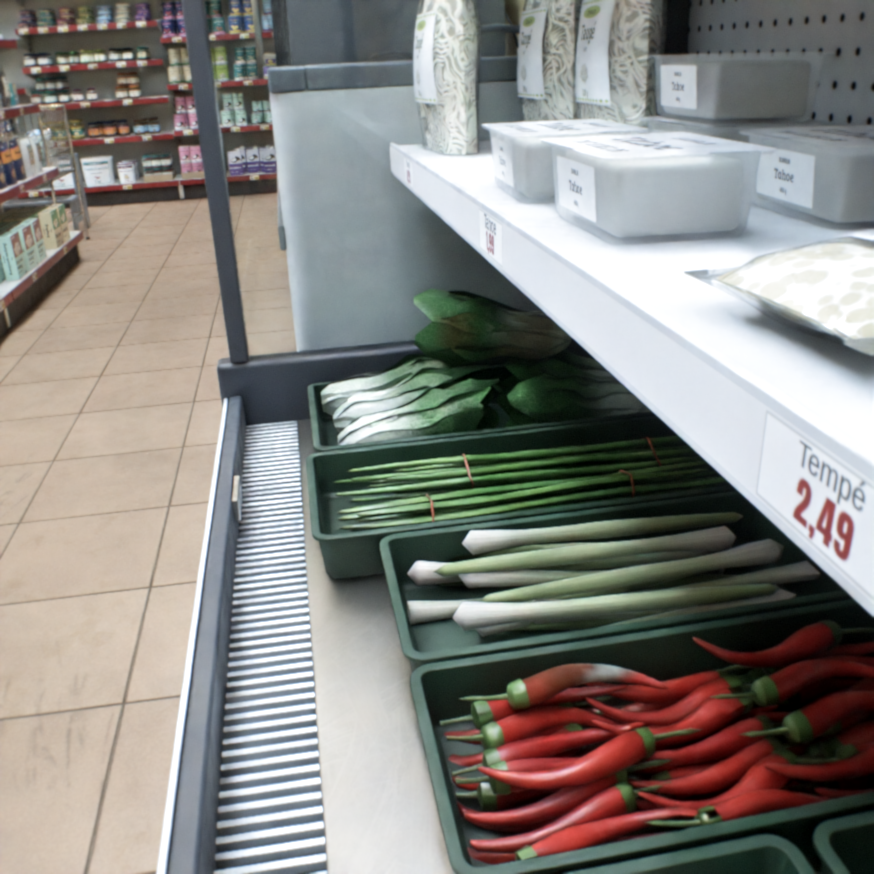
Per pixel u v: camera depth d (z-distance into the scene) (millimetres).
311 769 599
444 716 624
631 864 453
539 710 590
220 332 3010
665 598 673
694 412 296
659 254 437
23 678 1314
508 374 1195
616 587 706
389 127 1123
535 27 904
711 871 459
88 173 6004
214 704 608
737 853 458
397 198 1162
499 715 588
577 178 489
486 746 566
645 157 477
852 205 477
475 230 619
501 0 2295
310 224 1156
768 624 648
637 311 338
